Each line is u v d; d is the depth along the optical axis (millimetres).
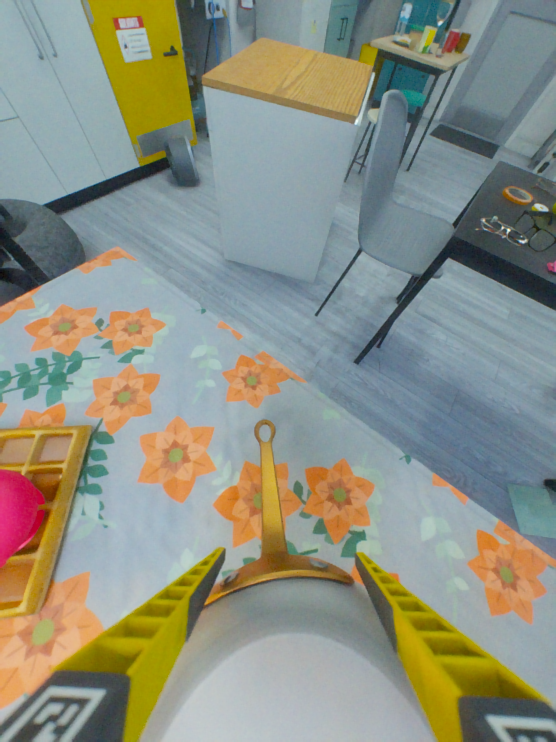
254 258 1503
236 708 86
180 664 95
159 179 1917
